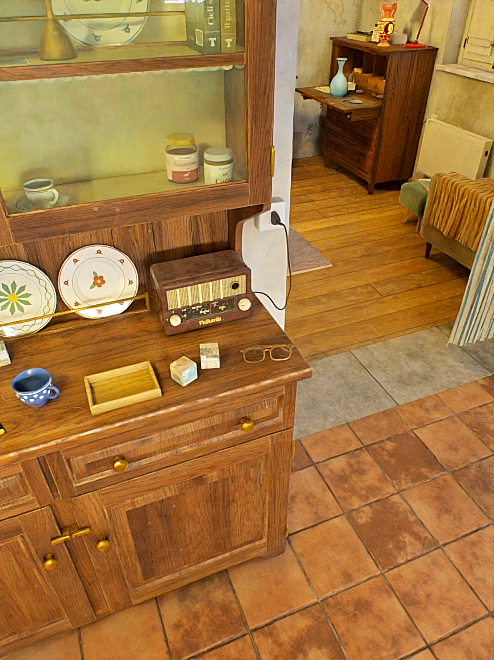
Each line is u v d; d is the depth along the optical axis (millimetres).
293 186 4631
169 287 1223
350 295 3140
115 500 1234
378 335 2807
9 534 1158
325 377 2528
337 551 1788
